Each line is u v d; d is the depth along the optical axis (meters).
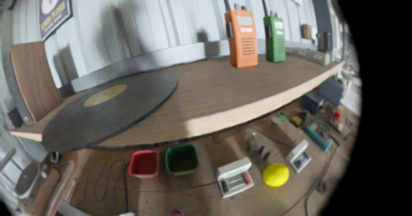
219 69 0.193
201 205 0.199
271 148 0.269
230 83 0.124
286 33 0.304
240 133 0.405
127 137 0.088
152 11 0.318
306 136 0.193
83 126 0.097
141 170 0.359
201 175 0.296
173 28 0.363
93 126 0.094
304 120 0.250
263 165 0.232
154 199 0.245
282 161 0.197
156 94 0.135
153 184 0.299
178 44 0.381
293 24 0.268
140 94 0.148
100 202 0.223
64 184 0.259
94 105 0.153
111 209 0.203
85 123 0.103
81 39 0.355
